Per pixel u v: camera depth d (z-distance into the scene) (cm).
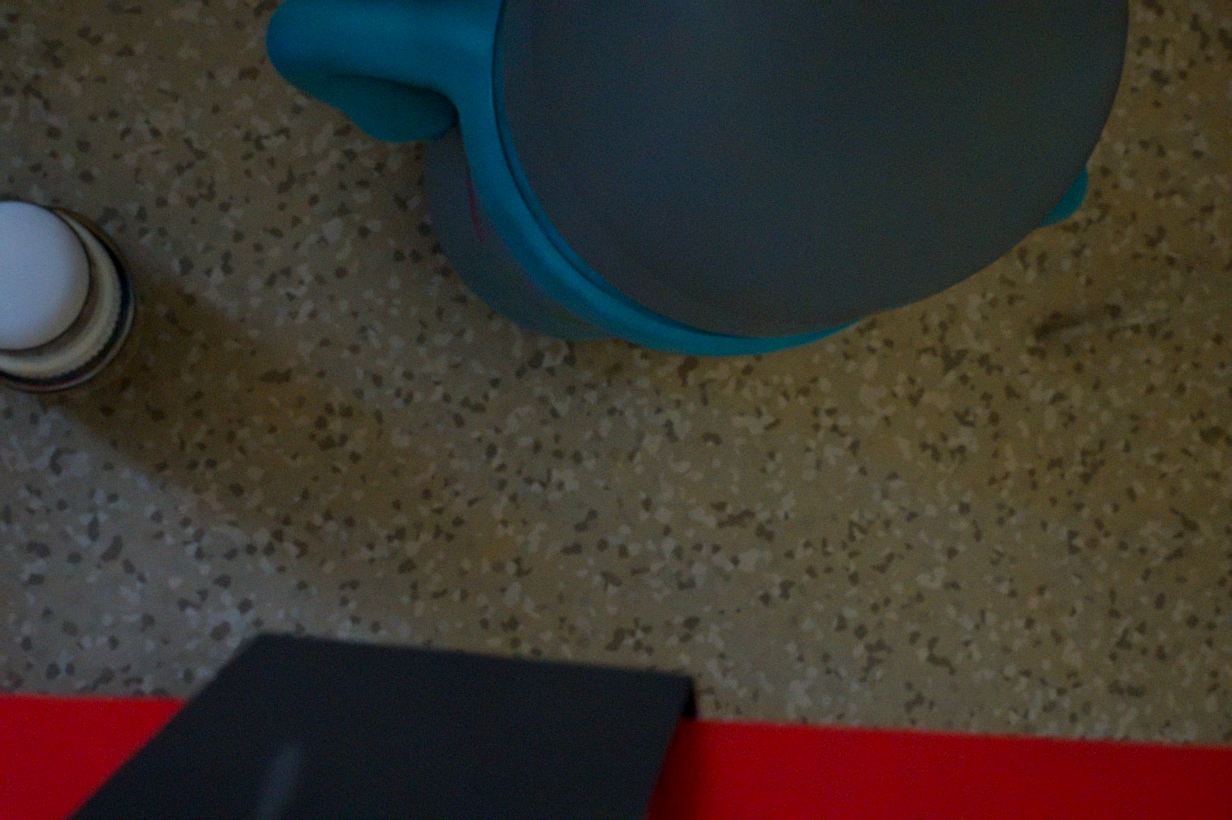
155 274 37.8
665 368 39.7
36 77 37.4
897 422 40.7
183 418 37.9
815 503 40.3
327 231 38.5
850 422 40.5
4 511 37.2
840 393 40.4
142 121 37.8
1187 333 42.0
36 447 37.3
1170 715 41.7
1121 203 41.7
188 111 38.0
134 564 37.6
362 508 38.5
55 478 37.4
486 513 39.0
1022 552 41.1
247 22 38.2
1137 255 41.8
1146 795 5.1
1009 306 41.2
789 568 40.2
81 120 37.6
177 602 37.8
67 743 5.3
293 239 38.3
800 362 40.3
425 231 38.8
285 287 38.3
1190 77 42.1
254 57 38.3
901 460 40.7
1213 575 42.0
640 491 39.6
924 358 40.8
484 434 39.0
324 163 38.5
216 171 38.1
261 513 38.1
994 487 41.1
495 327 39.1
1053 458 41.3
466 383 38.9
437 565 38.8
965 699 40.8
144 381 37.7
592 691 5.4
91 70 37.6
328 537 38.4
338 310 38.5
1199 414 42.0
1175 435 41.9
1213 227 42.1
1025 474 41.2
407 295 38.7
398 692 5.4
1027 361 41.3
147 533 37.7
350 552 38.4
